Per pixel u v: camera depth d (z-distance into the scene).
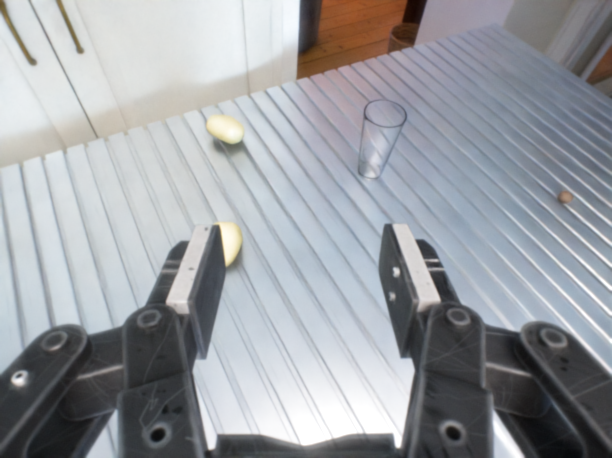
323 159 0.802
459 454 0.058
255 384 0.543
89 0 0.729
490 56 1.058
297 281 0.638
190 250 0.110
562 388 0.072
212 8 0.857
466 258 0.678
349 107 0.904
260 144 0.820
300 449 0.065
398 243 0.113
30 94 0.798
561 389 0.072
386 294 0.122
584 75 2.380
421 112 0.905
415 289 0.096
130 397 0.066
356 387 0.546
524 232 0.722
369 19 2.947
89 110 0.882
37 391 0.072
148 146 0.803
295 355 0.569
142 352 0.080
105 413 0.090
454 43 1.094
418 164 0.806
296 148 0.818
